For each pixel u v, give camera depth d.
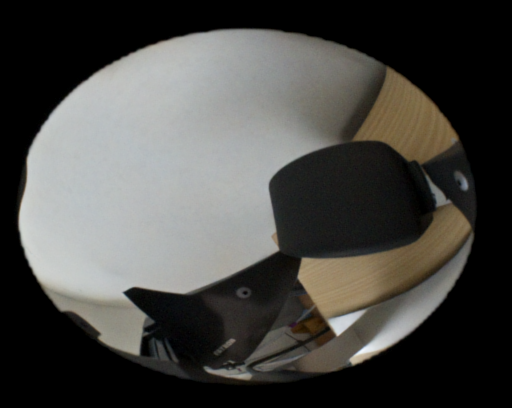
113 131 0.053
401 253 0.057
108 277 0.185
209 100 0.060
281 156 0.107
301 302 1.095
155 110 0.054
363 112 0.085
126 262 0.159
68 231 0.084
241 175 0.111
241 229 0.172
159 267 0.196
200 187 0.108
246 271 0.061
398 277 0.054
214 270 0.269
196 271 0.248
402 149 0.055
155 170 0.084
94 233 0.102
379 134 0.066
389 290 0.055
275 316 0.051
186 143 0.078
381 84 0.052
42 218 0.056
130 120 0.053
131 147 0.066
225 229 0.162
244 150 0.094
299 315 0.961
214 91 0.056
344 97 0.071
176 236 0.146
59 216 0.069
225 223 0.153
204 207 0.126
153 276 0.222
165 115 0.059
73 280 0.164
